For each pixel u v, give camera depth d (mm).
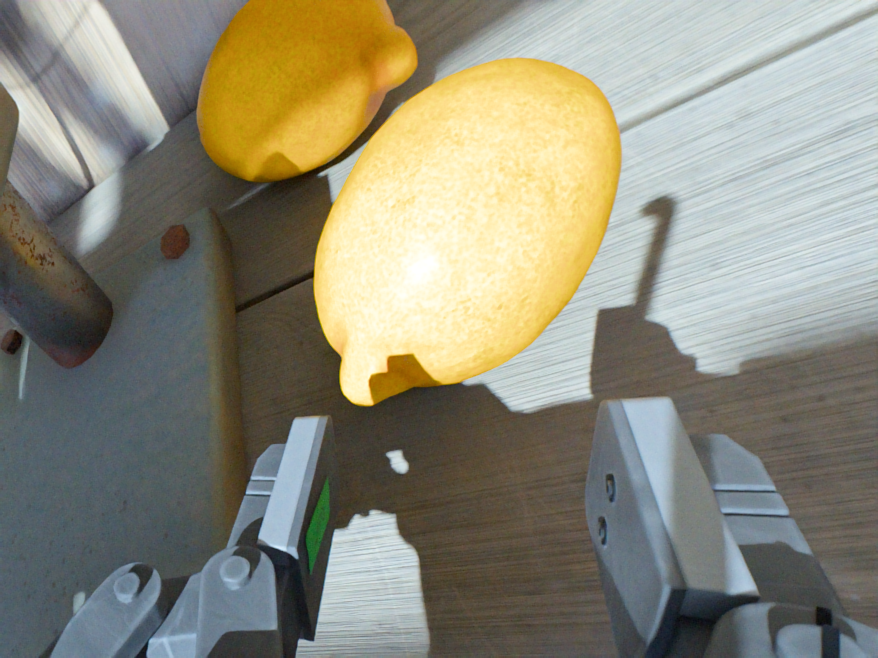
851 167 132
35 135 386
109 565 211
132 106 361
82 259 379
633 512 65
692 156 155
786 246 134
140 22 319
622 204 162
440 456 171
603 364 151
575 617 135
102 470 235
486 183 128
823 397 121
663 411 71
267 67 213
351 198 154
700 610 55
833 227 130
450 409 174
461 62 222
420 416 179
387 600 165
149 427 225
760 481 63
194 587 88
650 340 146
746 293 136
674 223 152
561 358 158
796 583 54
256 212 273
